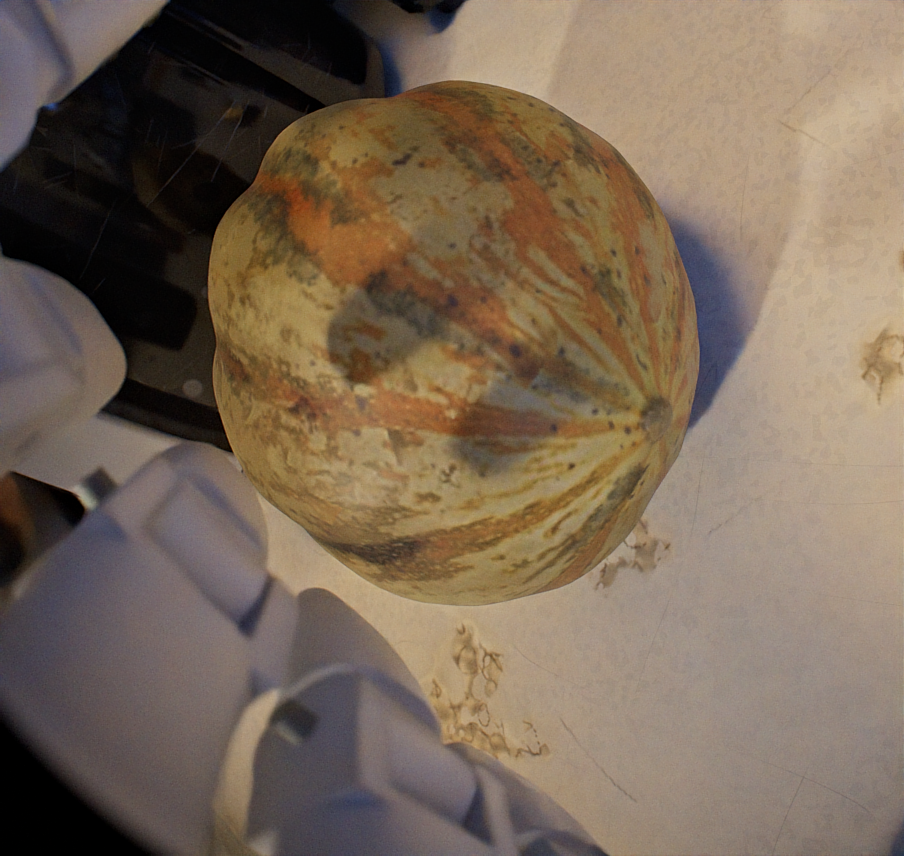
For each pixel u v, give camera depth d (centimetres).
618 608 13.6
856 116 14.7
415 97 11.9
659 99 19.2
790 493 12.3
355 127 10.6
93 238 19.1
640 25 21.1
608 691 12.7
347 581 20.2
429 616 17.2
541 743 13.1
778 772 9.6
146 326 21.0
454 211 9.8
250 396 9.7
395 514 9.2
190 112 21.0
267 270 9.6
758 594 11.8
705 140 17.5
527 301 9.6
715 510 13.2
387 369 9.1
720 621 12.0
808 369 13.2
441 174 10.1
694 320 12.6
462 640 15.9
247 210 10.5
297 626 5.4
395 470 9.0
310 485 9.3
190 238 21.4
